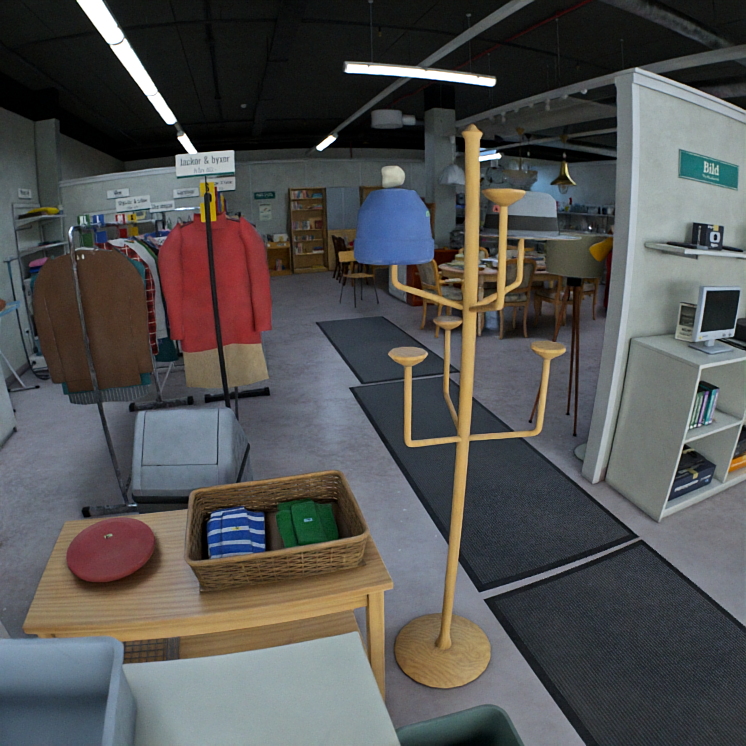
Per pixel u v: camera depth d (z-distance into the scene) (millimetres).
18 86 4019
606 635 1465
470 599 1726
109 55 3984
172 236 2053
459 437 1177
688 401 1849
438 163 6847
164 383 3785
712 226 1921
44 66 3790
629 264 2032
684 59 2809
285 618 1034
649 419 2100
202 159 1843
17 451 2806
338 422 3308
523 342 5123
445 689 1332
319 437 3096
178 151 9836
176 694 577
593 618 1553
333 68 5570
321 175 10505
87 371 2061
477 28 2786
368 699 591
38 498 2298
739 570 1646
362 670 642
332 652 676
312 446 2979
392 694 1323
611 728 1101
